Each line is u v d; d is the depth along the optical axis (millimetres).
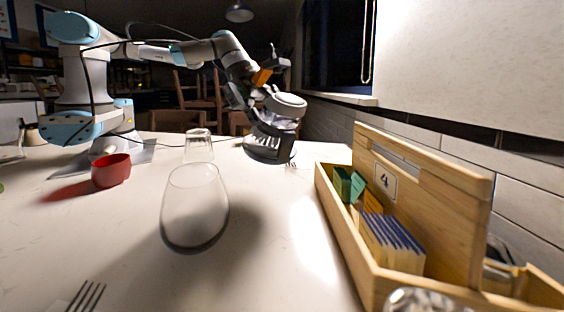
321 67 1230
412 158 162
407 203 168
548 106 184
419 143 346
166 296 147
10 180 334
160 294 148
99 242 199
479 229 110
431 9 320
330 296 146
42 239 203
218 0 2866
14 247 193
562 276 175
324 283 155
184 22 3825
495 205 227
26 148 513
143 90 5413
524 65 202
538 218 191
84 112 295
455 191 123
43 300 145
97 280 159
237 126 3002
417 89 349
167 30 4353
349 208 243
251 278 160
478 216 110
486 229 109
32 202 269
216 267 170
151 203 265
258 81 296
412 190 162
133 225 223
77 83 299
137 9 3171
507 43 217
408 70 373
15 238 205
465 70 263
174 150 486
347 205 250
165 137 613
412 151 162
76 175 351
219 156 442
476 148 249
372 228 156
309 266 170
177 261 176
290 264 172
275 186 307
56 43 3048
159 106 6279
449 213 127
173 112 1040
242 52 339
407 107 375
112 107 349
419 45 345
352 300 143
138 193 290
